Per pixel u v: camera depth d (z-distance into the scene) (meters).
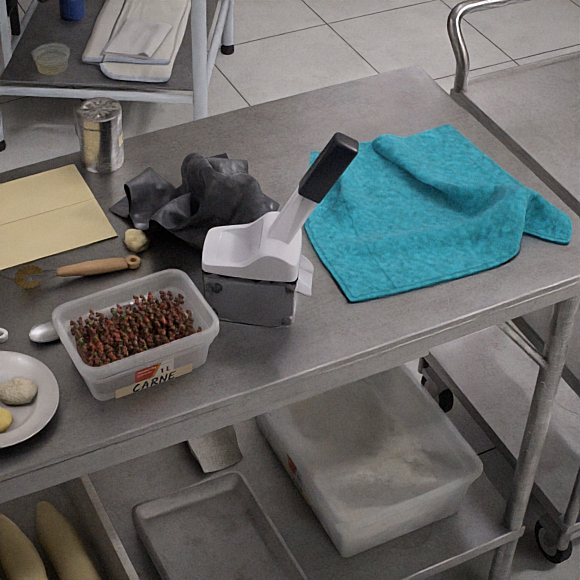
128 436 1.508
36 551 2.110
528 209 1.812
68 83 3.333
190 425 1.548
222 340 1.630
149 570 2.134
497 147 1.976
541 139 2.067
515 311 1.718
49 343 1.620
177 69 3.388
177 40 3.493
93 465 1.512
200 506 2.212
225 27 3.806
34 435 1.497
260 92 3.707
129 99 3.312
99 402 1.541
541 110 2.136
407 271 1.733
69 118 3.592
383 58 3.871
